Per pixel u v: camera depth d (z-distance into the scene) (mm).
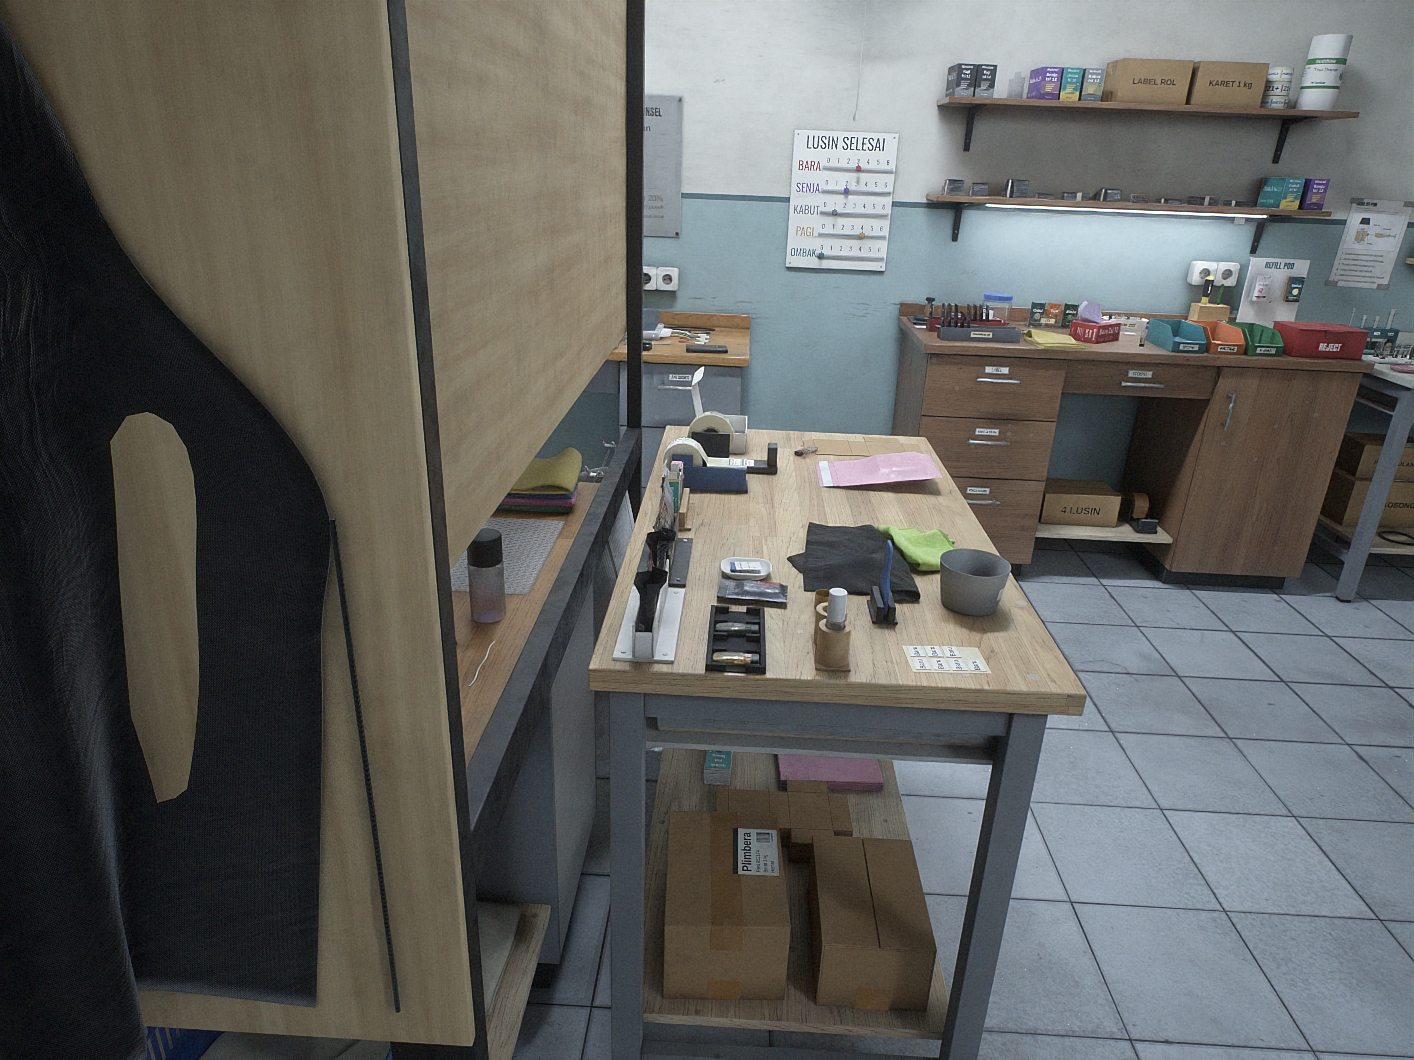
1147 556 3309
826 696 1007
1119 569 3286
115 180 532
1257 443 2927
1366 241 3188
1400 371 2886
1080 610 2965
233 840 712
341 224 537
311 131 518
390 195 530
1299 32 2960
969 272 3281
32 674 571
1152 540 3106
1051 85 2892
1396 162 3092
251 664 647
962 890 1793
